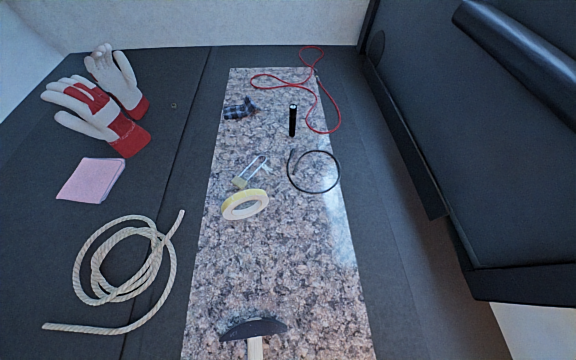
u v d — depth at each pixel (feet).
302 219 1.611
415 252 1.523
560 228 0.913
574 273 0.820
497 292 1.185
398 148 2.076
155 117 2.191
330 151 1.994
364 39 2.916
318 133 2.121
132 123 1.787
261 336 1.160
